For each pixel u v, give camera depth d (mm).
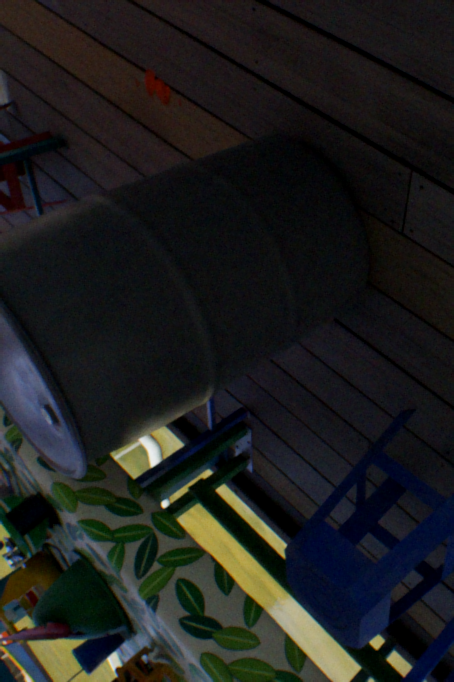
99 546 1360
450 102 1279
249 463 2662
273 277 1376
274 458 2502
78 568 1506
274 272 1377
